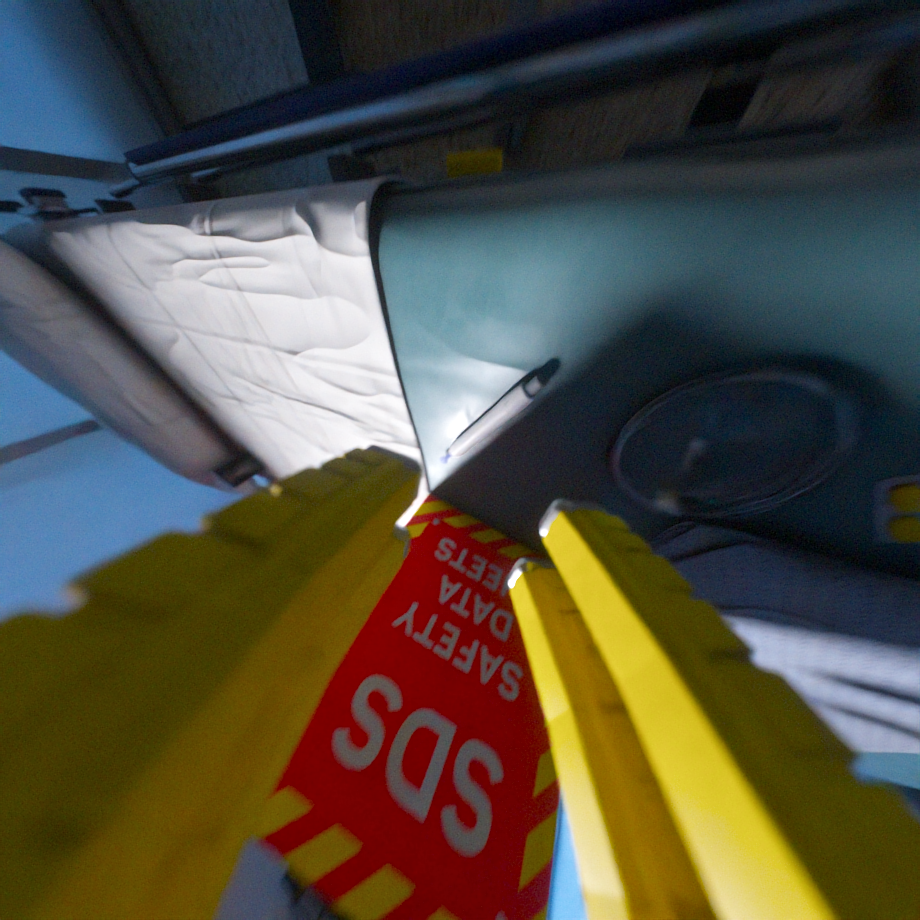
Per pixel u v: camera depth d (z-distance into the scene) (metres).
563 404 0.168
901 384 0.098
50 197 0.546
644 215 0.102
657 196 0.100
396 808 0.171
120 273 0.320
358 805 0.168
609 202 0.106
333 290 0.187
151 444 0.555
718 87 0.153
